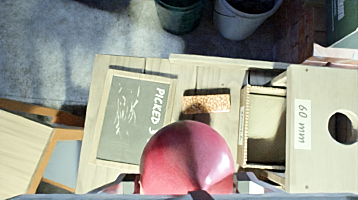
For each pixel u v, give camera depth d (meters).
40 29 1.388
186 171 0.141
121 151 0.500
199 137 0.156
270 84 0.490
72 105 1.320
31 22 1.394
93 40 1.385
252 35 1.414
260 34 1.416
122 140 0.504
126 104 0.516
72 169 1.024
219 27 1.328
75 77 1.346
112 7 1.422
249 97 0.514
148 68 0.538
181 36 1.402
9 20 1.393
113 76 0.526
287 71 0.401
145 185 0.155
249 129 0.503
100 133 0.504
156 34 1.400
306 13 1.043
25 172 0.538
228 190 0.154
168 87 0.525
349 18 0.812
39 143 0.549
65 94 1.329
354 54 0.930
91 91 0.527
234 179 0.154
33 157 0.544
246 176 0.150
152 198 0.105
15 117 0.558
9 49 1.364
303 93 0.381
